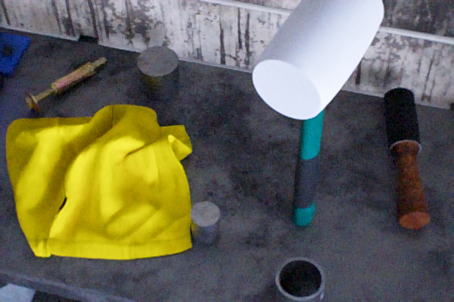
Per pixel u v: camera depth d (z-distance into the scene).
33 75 1.371
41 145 1.228
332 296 1.131
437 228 1.190
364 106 1.321
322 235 1.187
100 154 1.208
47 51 1.401
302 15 0.907
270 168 1.255
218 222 1.152
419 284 1.139
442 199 1.218
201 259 1.168
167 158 1.229
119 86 1.354
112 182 1.219
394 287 1.137
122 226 1.196
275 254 1.170
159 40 1.402
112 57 1.391
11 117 1.320
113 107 1.304
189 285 1.144
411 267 1.155
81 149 1.251
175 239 1.184
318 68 0.873
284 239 1.184
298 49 0.876
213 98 1.336
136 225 1.198
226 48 1.376
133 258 1.170
